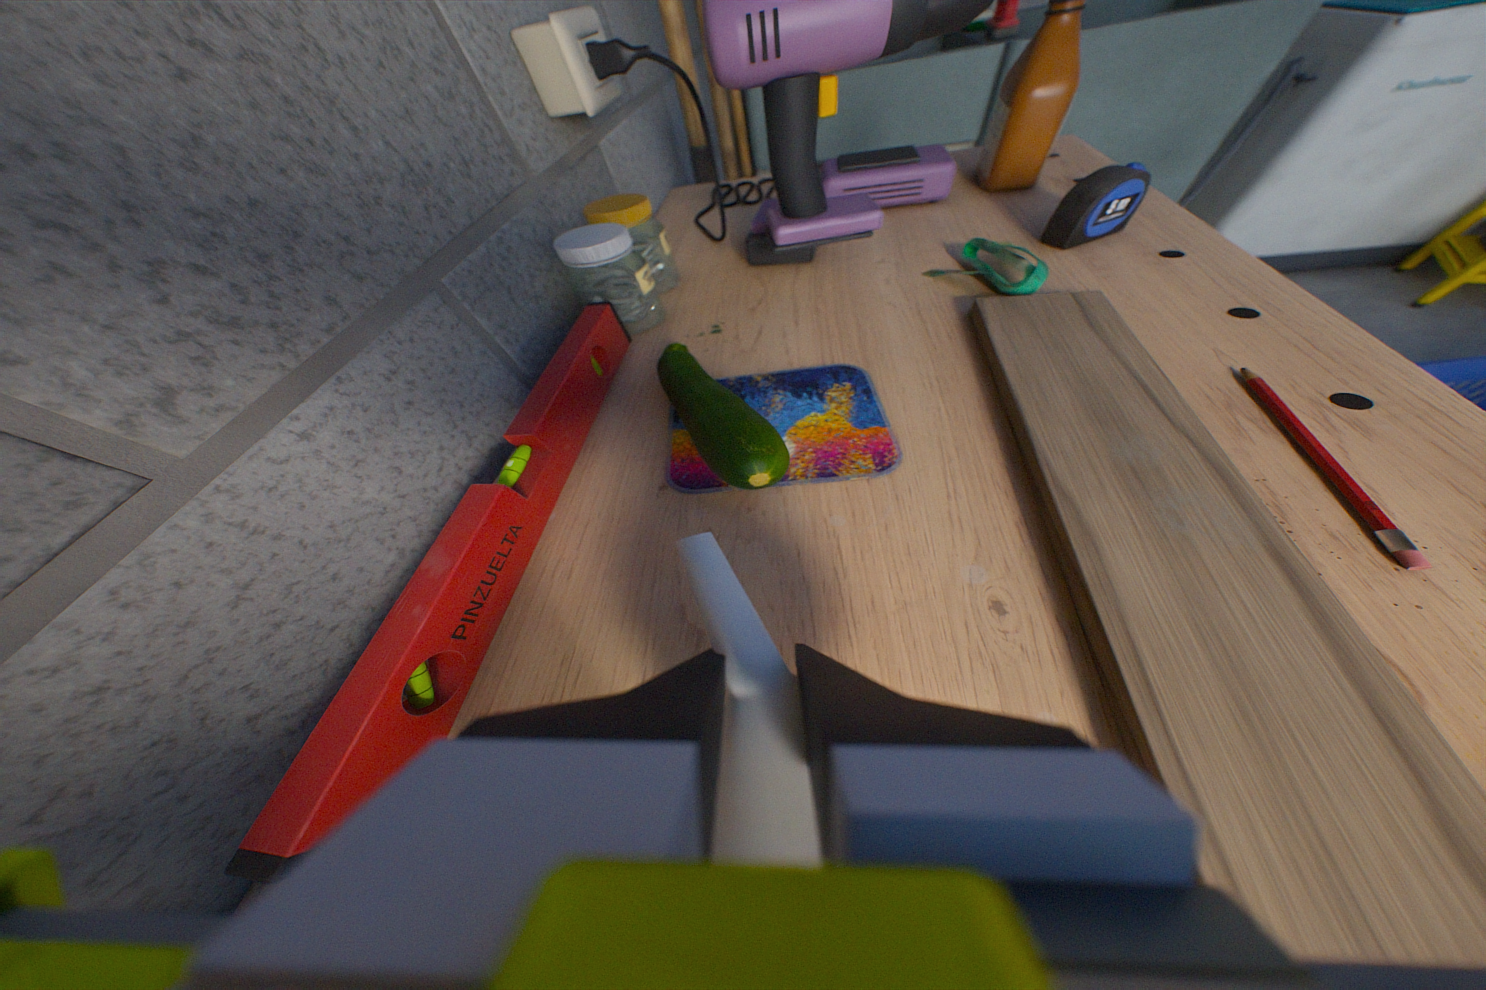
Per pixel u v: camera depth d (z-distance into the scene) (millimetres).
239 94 183
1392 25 1035
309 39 209
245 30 186
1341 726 150
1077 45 413
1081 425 252
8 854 52
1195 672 166
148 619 157
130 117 154
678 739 64
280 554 196
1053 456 240
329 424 216
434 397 276
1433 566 193
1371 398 255
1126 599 187
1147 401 256
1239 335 304
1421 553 197
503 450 336
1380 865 128
